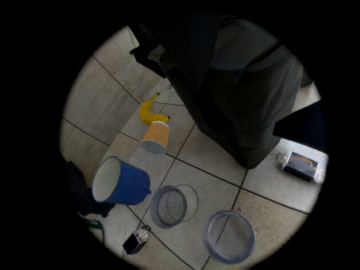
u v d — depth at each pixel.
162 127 0.275
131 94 0.431
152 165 0.285
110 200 0.186
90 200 0.223
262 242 0.142
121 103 0.410
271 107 0.079
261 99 0.069
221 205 0.188
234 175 0.203
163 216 0.214
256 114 0.081
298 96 0.220
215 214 0.172
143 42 0.213
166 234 0.197
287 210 0.148
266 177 0.181
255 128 0.095
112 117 0.398
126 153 0.348
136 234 0.193
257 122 0.089
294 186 0.158
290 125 0.064
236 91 0.069
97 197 0.196
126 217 0.245
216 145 0.243
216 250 0.158
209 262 0.153
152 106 0.413
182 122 0.315
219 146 0.240
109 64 0.338
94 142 0.369
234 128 0.104
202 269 0.152
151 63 0.277
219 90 0.081
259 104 0.073
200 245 0.170
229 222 0.172
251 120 0.087
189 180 0.230
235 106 0.079
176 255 0.175
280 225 0.143
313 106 0.053
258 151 0.135
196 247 0.171
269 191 0.170
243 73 0.055
